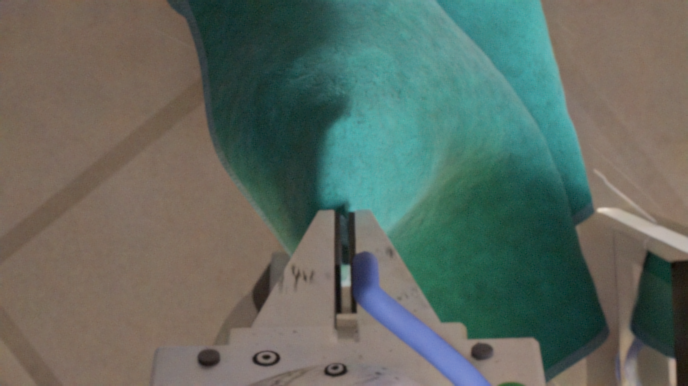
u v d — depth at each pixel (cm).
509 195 67.6
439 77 63.9
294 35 64.8
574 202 68.3
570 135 68.0
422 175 62.9
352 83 62.1
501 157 66.7
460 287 68.9
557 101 67.8
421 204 66.2
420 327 39.2
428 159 62.9
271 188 63.4
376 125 61.4
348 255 59.1
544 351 68.8
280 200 63.0
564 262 67.6
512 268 68.3
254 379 49.6
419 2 65.5
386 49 63.4
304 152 61.4
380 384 38.2
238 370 50.0
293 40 64.6
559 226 67.5
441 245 68.5
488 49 68.1
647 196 68.5
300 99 62.4
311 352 50.4
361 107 61.3
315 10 65.2
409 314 39.3
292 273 56.3
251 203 64.8
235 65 66.6
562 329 68.3
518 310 68.7
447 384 48.6
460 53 65.2
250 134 63.9
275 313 54.2
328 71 62.7
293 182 61.8
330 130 60.8
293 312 54.2
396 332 39.3
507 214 67.8
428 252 68.5
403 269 55.9
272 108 63.2
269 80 63.8
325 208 60.1
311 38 64.1
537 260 67.9
